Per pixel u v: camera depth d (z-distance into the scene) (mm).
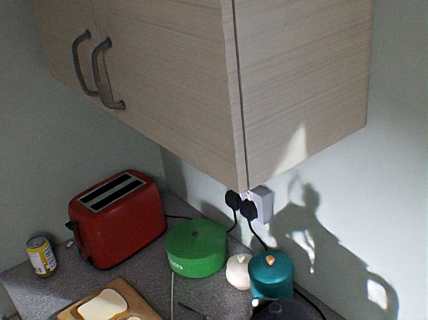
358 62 770
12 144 1321
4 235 1404
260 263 1127
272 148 717
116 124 1501
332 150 951
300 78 699
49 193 1445
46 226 1479
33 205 1427
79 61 1051
